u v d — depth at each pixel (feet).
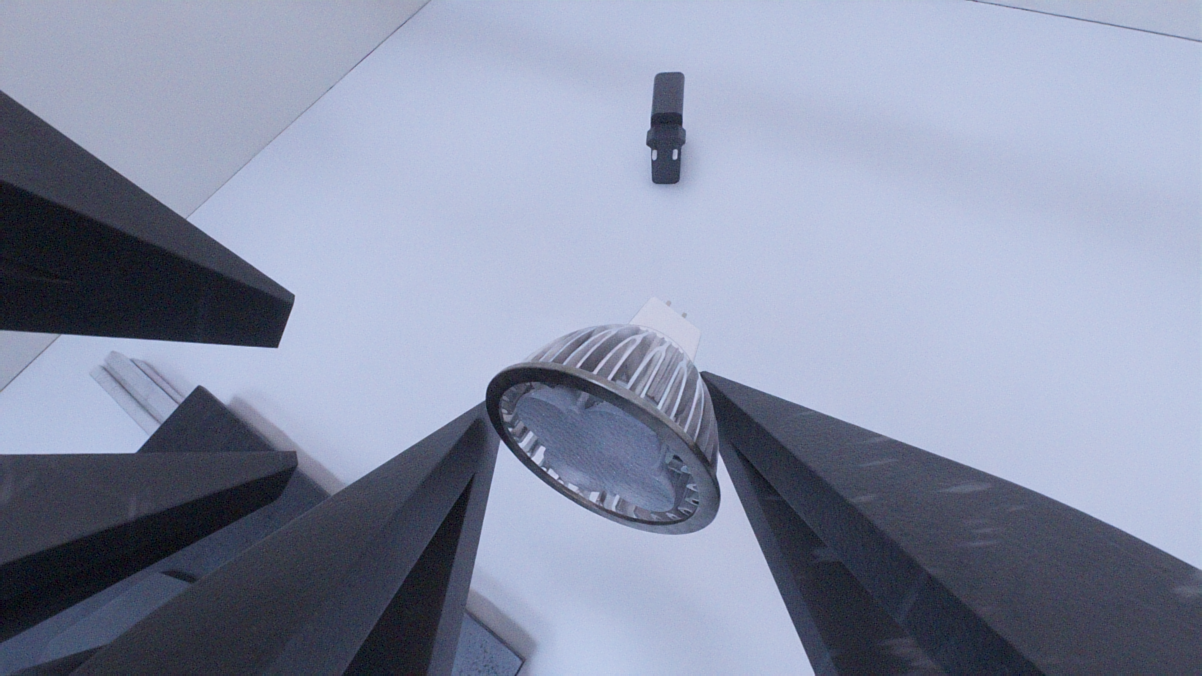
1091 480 0.957
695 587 0.977
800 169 1.438
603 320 1.298
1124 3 1.474
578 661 0.948
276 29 1.745
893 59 1.600
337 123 1.892
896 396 1.092
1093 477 0.959
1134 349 1.060
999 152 1.362
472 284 1.420
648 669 0.925
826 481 0.170
